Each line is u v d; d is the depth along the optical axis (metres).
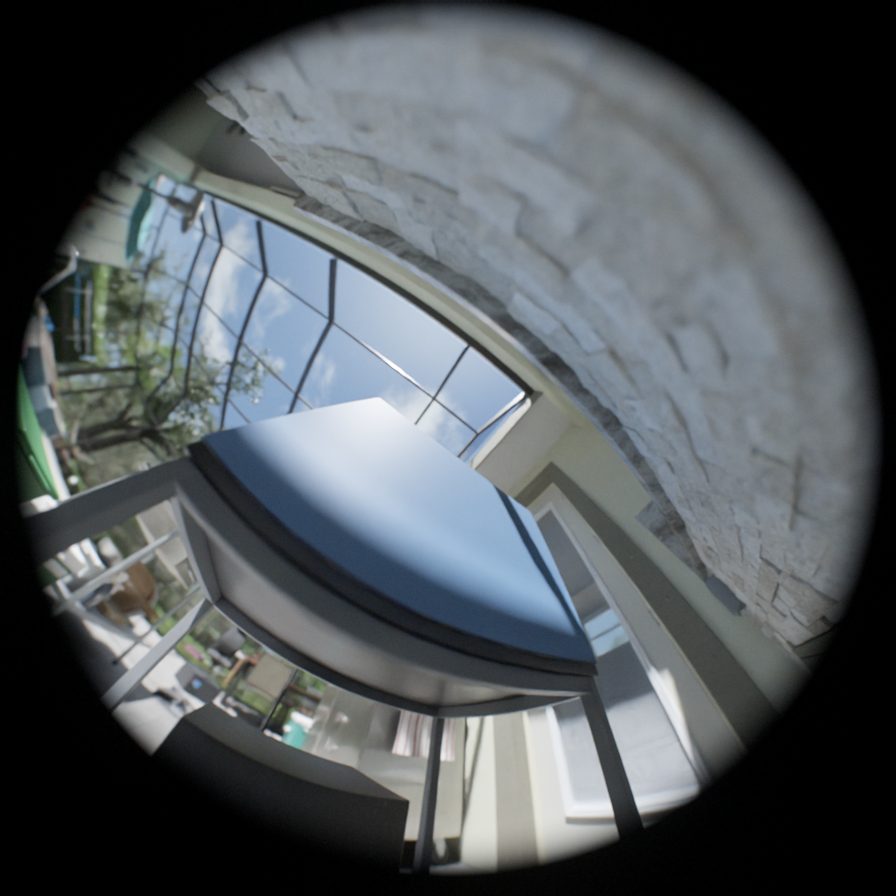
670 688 0.286
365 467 0.366
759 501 0.084
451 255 0.228
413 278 1.663
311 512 0.216
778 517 0.065
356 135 0.078
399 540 0.278
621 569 0.858
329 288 2.460
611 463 1.335
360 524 0.256
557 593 0.405
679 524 0.343
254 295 2.894
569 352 0.246
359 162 0.111
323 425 0.374
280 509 0.188
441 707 0.362
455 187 0.110
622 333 0.143
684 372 0.106
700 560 0.375
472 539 0.399
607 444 1.488
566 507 1.622
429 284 1.671
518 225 0.113
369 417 0.551
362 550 0.224
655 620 0.533
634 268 0.080
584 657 0.248
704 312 0.062
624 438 0.304
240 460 0.189
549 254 0.125
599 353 0.187
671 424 0.163
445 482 0.540
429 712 0.343
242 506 0.159
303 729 0.654
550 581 0.436
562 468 1.860
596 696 0.183
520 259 0.146
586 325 0.174
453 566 0.300
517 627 0.253
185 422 3.787
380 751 0.378
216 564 0.222
